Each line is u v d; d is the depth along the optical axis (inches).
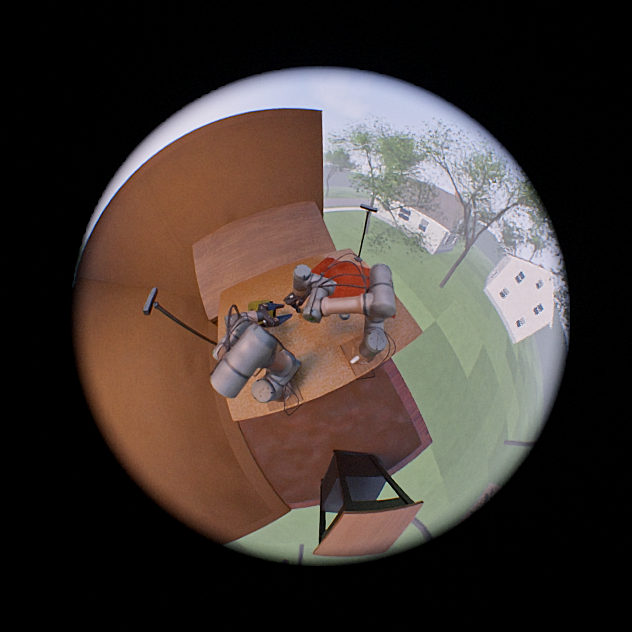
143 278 25.31
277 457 32.55
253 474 23.30
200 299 61.35
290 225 49.46
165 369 27.22
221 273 44.21
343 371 23.85
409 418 39.25
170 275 38.93
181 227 27.58
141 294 25.97
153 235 18.39
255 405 20.12
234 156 17.05
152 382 18.74
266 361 10.42
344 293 33.28
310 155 28.43
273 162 26.85
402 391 46.58
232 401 20.00
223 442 27.63
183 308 49.04
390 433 36.99
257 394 14.33
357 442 36.63
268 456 32.35
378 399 46.05
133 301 20.38
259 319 20.99
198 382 37.58
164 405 18.40
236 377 7.98
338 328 28.54
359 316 29.96
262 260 48.43
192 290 55.42
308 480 26.25
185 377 33.75
